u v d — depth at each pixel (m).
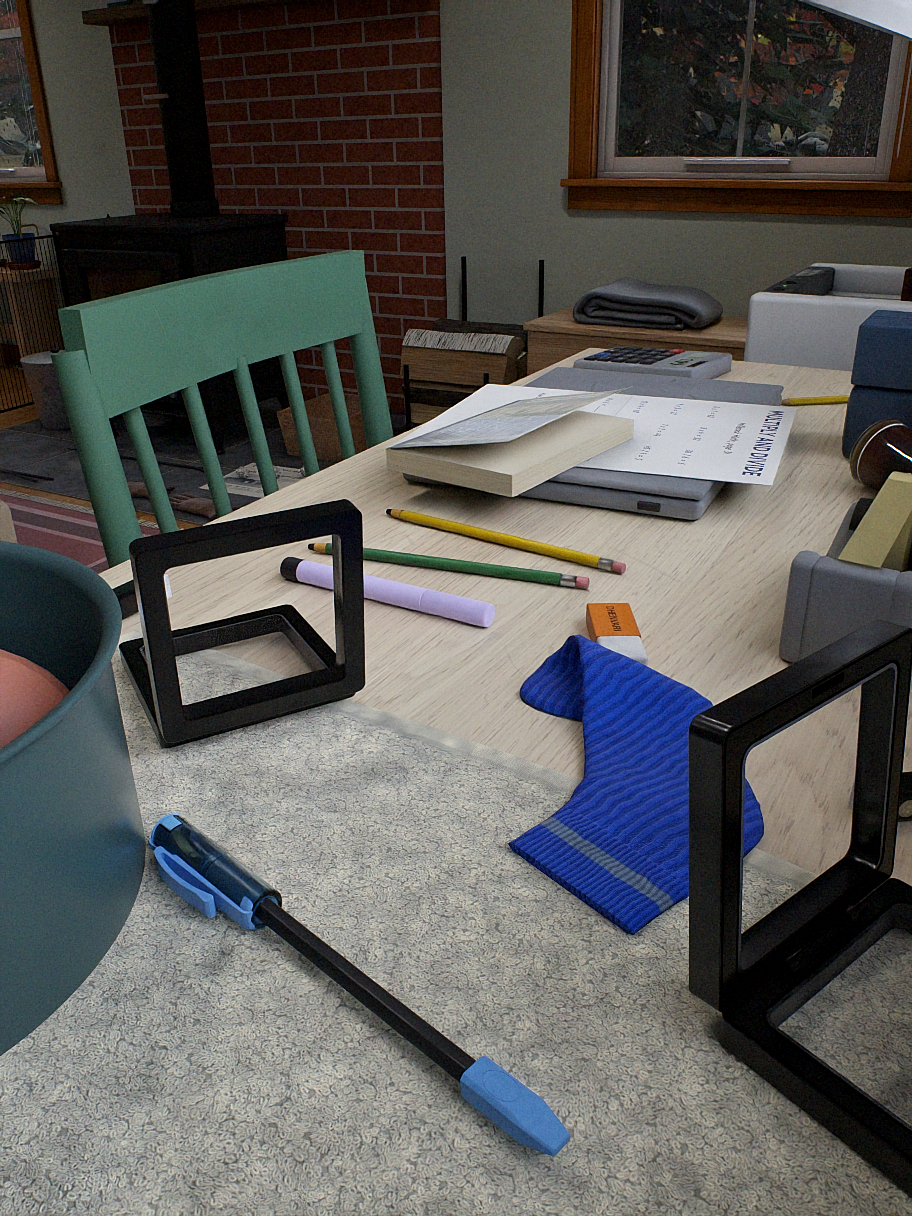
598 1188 0.235
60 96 4.043
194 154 3.233
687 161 2.958
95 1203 0.234
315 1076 0.266
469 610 0.512
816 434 0.830
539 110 3.090
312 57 3.373
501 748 0.414
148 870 0.343
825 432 0.835
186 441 3.504
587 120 3.016
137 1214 0.231
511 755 0.403
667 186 2.948
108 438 0.674
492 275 3.401
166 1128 0.252
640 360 1.028
